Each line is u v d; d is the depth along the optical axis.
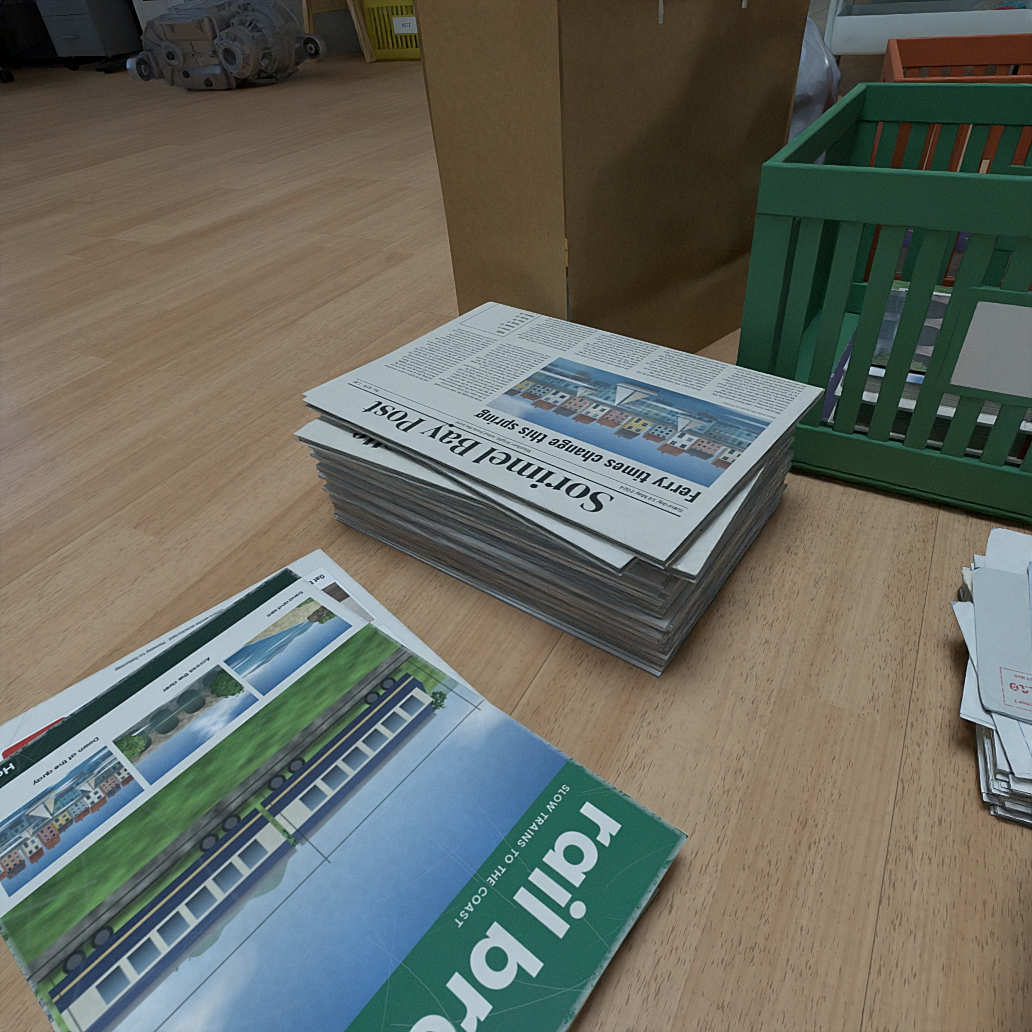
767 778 0.352
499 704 0.397
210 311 0.894
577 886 0.292
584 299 0.566
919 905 0.302
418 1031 0.256
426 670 0.386
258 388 0.719
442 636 0.440
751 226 0.692
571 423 0.432
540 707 0.394
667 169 0.563
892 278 0.431
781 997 0.279
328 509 0.551
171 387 0.735
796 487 0.532
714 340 0.728
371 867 0.304
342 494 0.505
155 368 0.774
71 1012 0.269
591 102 0.483
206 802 0.333
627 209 0.556
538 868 0.299
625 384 0.466
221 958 0.280
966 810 0.332
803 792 0.345
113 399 0.722
